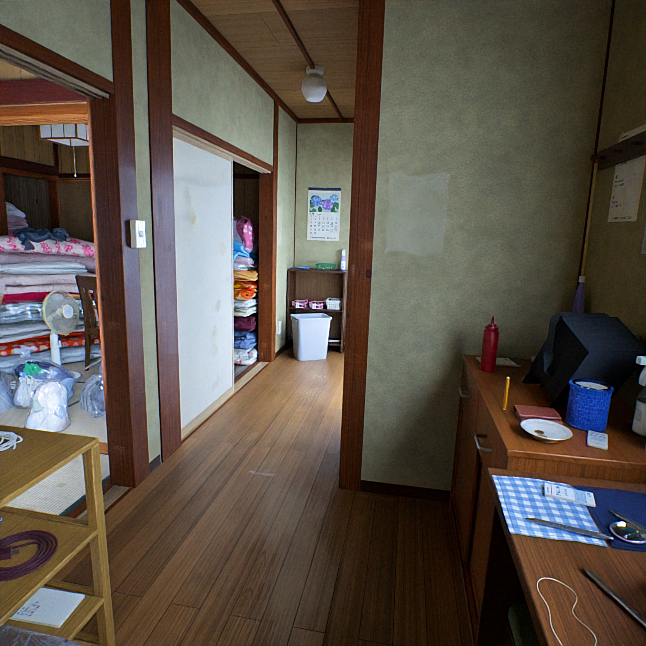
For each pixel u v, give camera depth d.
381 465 2.117
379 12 1.767
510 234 1.829
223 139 2.860
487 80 1.742
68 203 5.179
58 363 3.558
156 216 2.143
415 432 2.057
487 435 1.303
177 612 1.427
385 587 1.563
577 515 0.822
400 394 2.037
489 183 1.809
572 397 1.175
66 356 3.891
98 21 1.665
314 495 2.110
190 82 2.389
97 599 1.164
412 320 1.967
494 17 1.698
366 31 1.788
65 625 1.081
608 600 0.626
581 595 0.634
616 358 1.194
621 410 1.304
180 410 2.603
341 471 2.158
